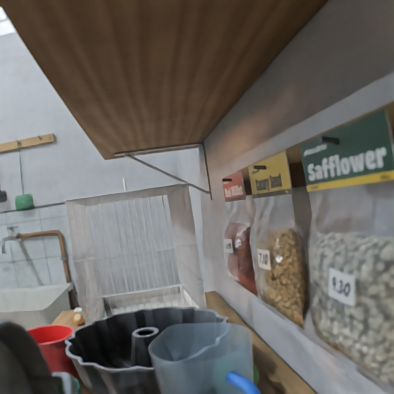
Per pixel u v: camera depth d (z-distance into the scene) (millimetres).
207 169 975
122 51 338
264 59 415
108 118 589
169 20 288
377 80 235
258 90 503
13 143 1567
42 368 167
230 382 253
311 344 425
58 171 1623
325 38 293
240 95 569
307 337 437
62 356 470
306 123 375
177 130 780
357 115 274
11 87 1590
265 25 317
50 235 1598
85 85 414
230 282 889
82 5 232
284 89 414
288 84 400
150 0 248
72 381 163
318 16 293
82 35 284
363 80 253
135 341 474
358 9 229
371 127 196
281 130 448
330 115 320
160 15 276
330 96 312
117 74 400
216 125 786
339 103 299
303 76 358
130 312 605
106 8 246
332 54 290
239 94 563
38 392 166
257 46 371
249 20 305
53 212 1605
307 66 344
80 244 735
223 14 288
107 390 390
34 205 1596
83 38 290
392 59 209
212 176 930
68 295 1599
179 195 787
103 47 319
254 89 519
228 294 933
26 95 1604
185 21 295
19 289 1485
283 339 534
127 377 369
